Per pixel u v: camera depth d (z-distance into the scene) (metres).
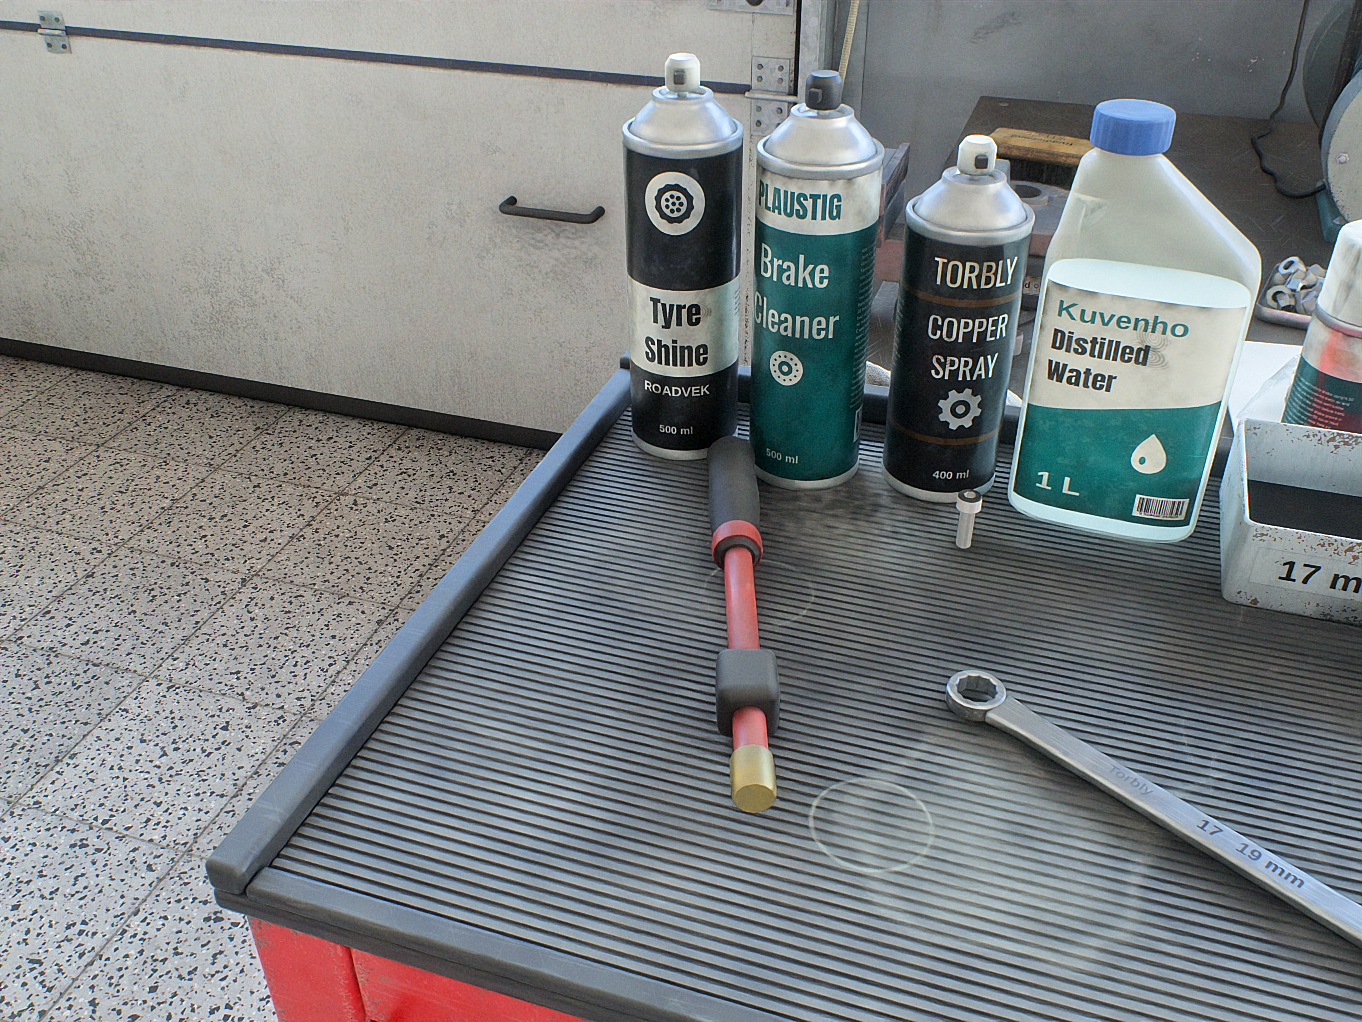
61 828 1.837
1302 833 0.525
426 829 0.529
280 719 2.026
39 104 2.648
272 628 2.220
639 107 2.220
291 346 2.776
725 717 0.561
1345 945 0.479
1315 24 1.872
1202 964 0.473
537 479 0.734
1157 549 0.697
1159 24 1.939
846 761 0.561
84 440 2.770
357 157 2.463
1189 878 0.507
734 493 0.687
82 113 2.624
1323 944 0.480
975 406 0.699
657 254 0.704
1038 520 0.719
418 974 0.503
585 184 2.334
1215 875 0.507
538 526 0.717
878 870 0.511
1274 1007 0.457
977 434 0.711
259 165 2.549
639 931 0.487
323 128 2.454
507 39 2.233
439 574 2.350
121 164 2.662
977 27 2.026
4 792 1.897
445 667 0.616
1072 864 0.512
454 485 2.607
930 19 2.043
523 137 2.324
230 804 1.874
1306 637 0.631
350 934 0.491
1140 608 0.651
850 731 0.577
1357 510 0.704
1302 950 0.478
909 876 0.508
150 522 2.500
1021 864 0.512
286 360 2.803
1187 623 0.641
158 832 1.829
